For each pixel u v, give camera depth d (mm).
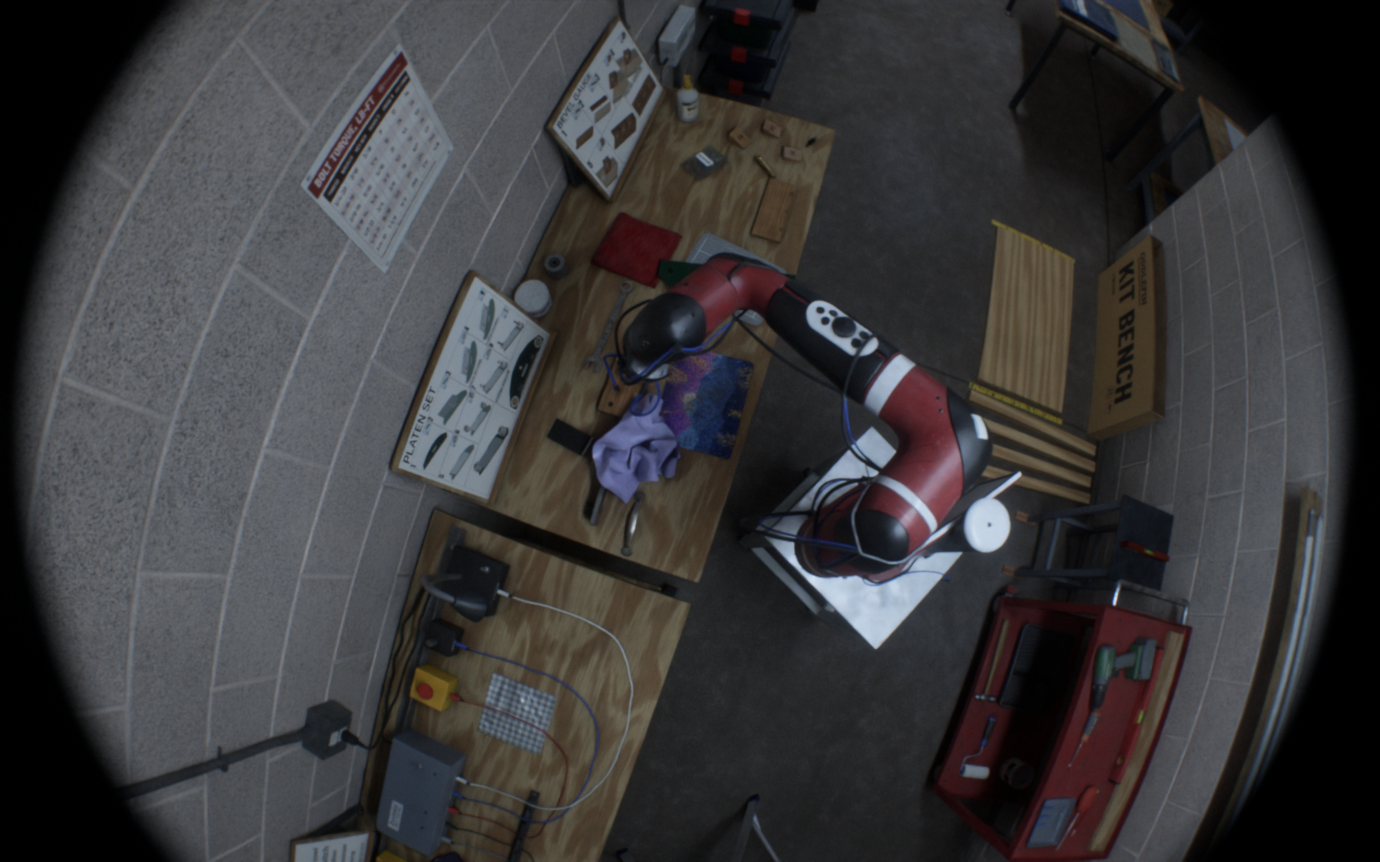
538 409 1441
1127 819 1237
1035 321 2394
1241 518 1278
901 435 760
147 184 382
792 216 1533
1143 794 1231
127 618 476
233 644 717
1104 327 2337
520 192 1319
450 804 1221
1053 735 1921
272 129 538
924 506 689
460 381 1235
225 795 677
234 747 717
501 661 1327
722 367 1453
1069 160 2612
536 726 1294
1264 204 1262
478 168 1091
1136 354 2017
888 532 685
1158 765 1235
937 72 2713
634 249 1512
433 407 1182
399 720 1290
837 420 2346
